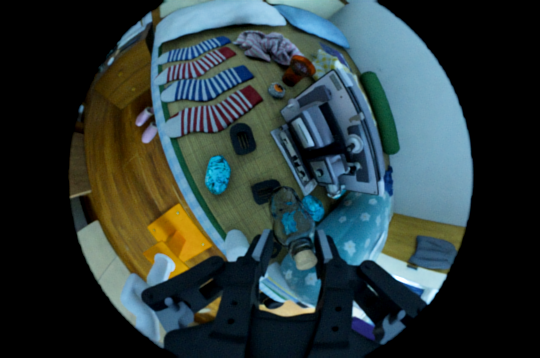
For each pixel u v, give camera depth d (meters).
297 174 0.393
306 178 0.370
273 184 0.351
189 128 0.274
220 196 0.325
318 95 0.206
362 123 0.180
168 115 0.250
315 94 0.210
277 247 0.368
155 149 0.599
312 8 0.287
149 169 0.587
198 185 0.301
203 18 0.142
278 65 0.365
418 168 0.581
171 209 0.654
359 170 0.232
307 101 0.239
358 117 0.174
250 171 0.353
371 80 0.515
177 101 0.255
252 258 0.063
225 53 0.278
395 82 0.453
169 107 0.247
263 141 0.362
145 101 0.502
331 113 0.220
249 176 0.353
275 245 0.364
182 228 0.684
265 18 0.246
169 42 0.173
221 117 0.301
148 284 0.190
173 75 0.226
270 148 0.372
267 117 0.363
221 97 0.306
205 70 0.267
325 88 0.186
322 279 0.053
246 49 0.312
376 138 0.222
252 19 0.234
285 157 0.381
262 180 0.368
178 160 0.275
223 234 0.329
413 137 0.546
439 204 0.337
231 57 0.297
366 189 0.252
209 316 0.715
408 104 0.455
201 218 0.310
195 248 0.717
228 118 0.312
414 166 0.623
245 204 0.352
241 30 0.287
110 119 0.325
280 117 0.379
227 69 0.300
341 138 0.235
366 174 0.219
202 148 0.300
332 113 0.222
